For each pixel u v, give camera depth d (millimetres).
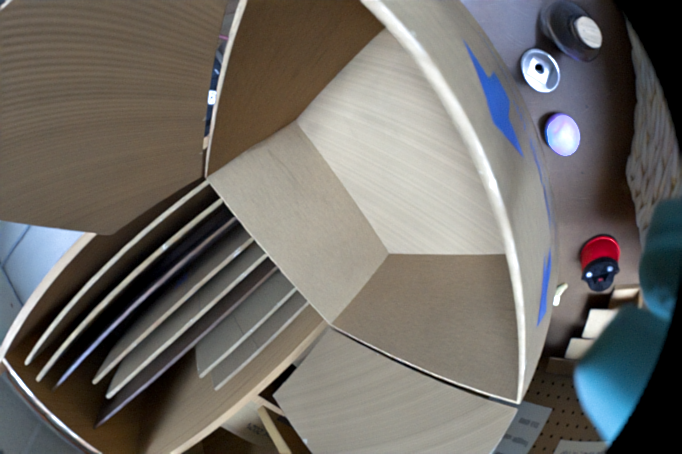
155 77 83
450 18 66
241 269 447
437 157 239
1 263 411
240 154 338
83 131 75
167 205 539
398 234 385
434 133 222
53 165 72
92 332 540
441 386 169
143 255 547
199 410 371
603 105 55
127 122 98
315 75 215
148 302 699
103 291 452
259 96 178
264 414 316
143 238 335
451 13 70
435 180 262
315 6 92
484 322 187
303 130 386
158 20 53
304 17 98
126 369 335
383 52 197
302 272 362
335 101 294
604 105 54
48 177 75
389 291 349
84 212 142
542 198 96
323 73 224
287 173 367
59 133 61
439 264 317
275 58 130
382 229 410
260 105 201
